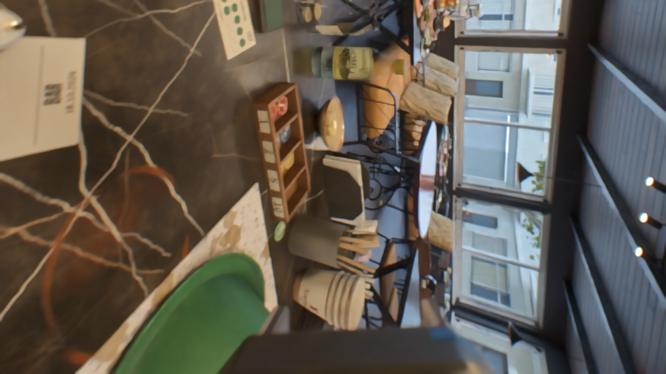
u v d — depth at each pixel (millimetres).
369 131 2633
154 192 317
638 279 3236
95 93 266
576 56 4554
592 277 4174
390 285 3030
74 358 262
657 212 2905
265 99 456
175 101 336
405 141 4131
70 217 253
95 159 268
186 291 346
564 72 4673
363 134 2670
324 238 527
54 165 243
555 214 5239
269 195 489
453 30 5074
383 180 4537
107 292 281
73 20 251
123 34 285
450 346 130
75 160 255
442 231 4589
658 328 2908
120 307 292
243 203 434
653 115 2980
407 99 3148
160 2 317
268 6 462
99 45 268
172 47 331
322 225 547
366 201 3856
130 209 296
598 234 4233
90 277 269
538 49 4761
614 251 3763
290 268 555
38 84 232
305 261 604
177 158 340
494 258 5921
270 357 129
